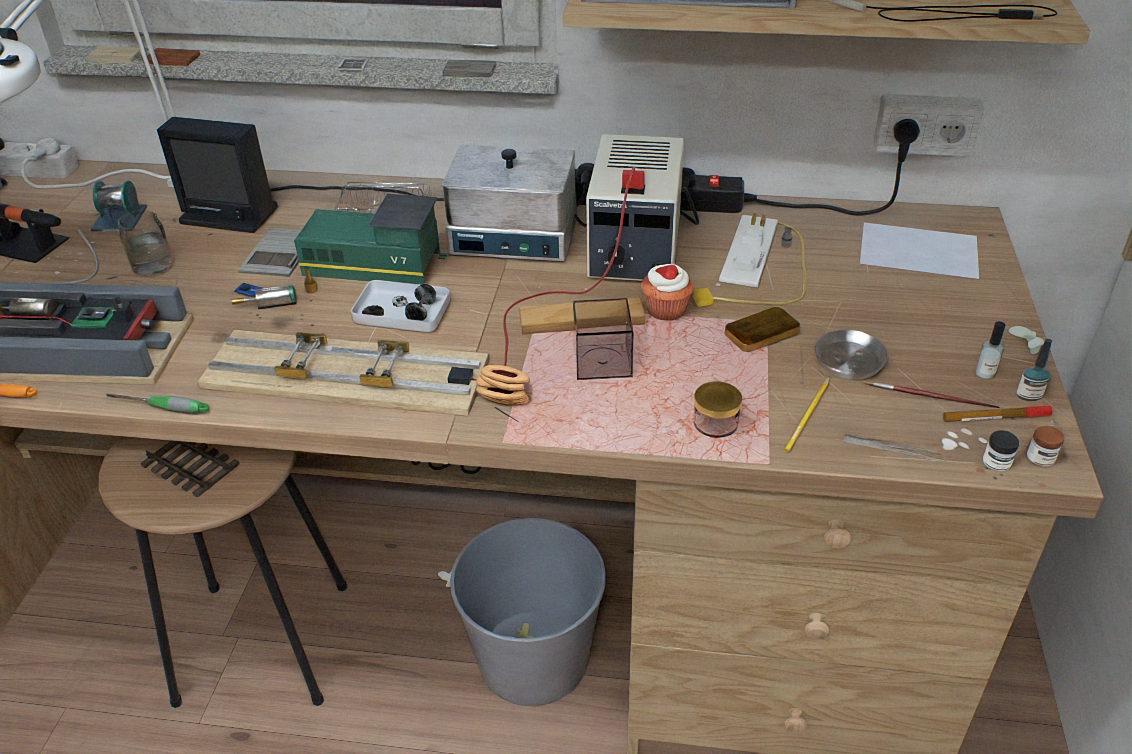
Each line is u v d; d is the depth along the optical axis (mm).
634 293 1550
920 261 1601
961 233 1663
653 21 1404
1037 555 1346
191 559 2199
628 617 2061
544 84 1668
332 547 2218
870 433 1303
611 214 1492
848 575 1421
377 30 1711
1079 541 1840
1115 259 1762
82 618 2084
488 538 1925
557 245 1591
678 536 1418
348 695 1935
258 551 1701
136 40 1800
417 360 1406
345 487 2357
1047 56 1560
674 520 1398
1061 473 1242
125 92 1818
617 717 1888
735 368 1405
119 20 1764
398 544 2221
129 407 1368
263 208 1710
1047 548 1997
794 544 1396
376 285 1556
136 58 1771
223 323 1510
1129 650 1608
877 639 1501
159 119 1844
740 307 1517
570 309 1487
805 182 1749
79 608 2104
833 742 1687
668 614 1531
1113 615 1676
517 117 1745
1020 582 1383
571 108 1721
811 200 1753
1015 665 1958
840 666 1555
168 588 2140
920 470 1250
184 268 1626
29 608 2106
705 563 1446
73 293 1456
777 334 1440
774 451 1281
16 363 1395
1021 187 1701
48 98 1847
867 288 1549
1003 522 1316
